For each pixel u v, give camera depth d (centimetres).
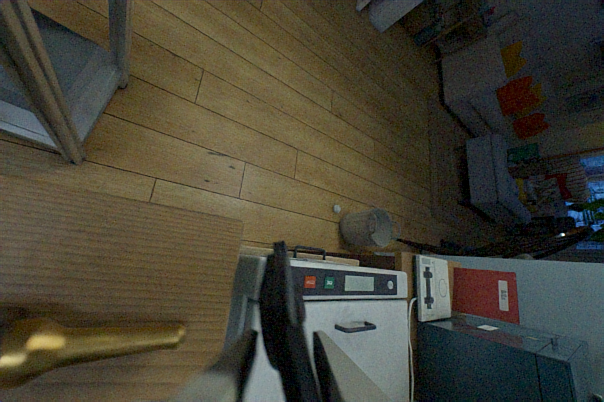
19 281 15.6
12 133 61.6
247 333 9.5
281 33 145.7
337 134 163.4
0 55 32.0
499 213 278.1
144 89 93.9
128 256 19.3
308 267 37.8
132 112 90.1
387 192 190.6
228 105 115.5
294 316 8.1
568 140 357.7
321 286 38.8
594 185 360.9
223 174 108.4
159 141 94.2
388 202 189.2
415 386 56.9
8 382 12.5
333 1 186.6
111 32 64.8
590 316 80.8
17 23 27.7
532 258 146.2
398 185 203.0
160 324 19.9
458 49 280.9
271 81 134.7
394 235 186.9
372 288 46.6
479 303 70.9
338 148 161.7
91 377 16.9
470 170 273.4
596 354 78.0
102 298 18.0
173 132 98.0
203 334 21.8
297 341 6.7
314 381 6.8
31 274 16.0
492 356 48.5
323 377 7.0
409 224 203.9
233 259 24.6
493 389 47.2
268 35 138.9
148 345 16.8
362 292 44.7
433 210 235.9
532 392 43.2
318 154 148.7
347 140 169.3
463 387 50.9
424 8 240.5
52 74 39.2
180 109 101.2
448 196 265.5
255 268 33.8
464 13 250.2
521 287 95.9
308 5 166.4
